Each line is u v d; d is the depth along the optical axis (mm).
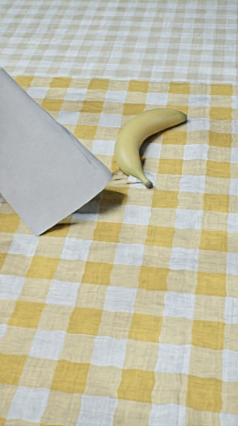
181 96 895
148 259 650
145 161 780
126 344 569
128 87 922
